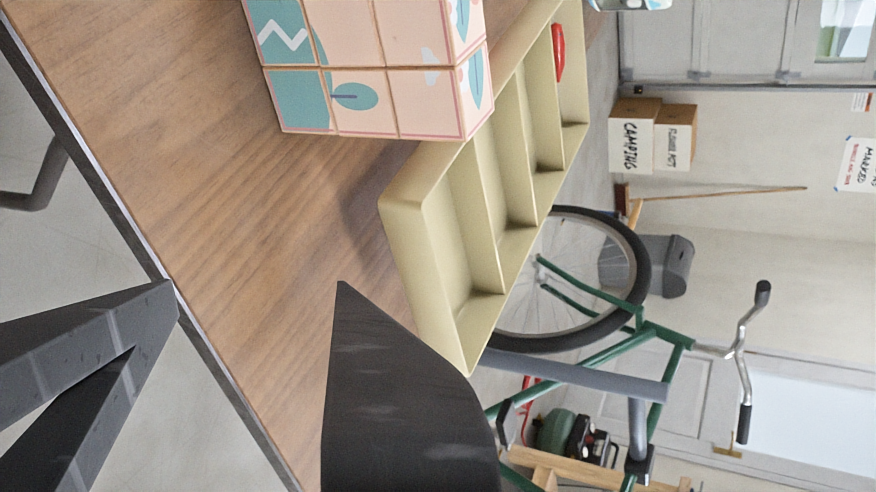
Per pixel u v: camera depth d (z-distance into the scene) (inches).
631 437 56.20
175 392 53.69
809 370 162.45
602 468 127.53
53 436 4.51
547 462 130.94
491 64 21.10
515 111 21.95
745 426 69.79
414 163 17.54
